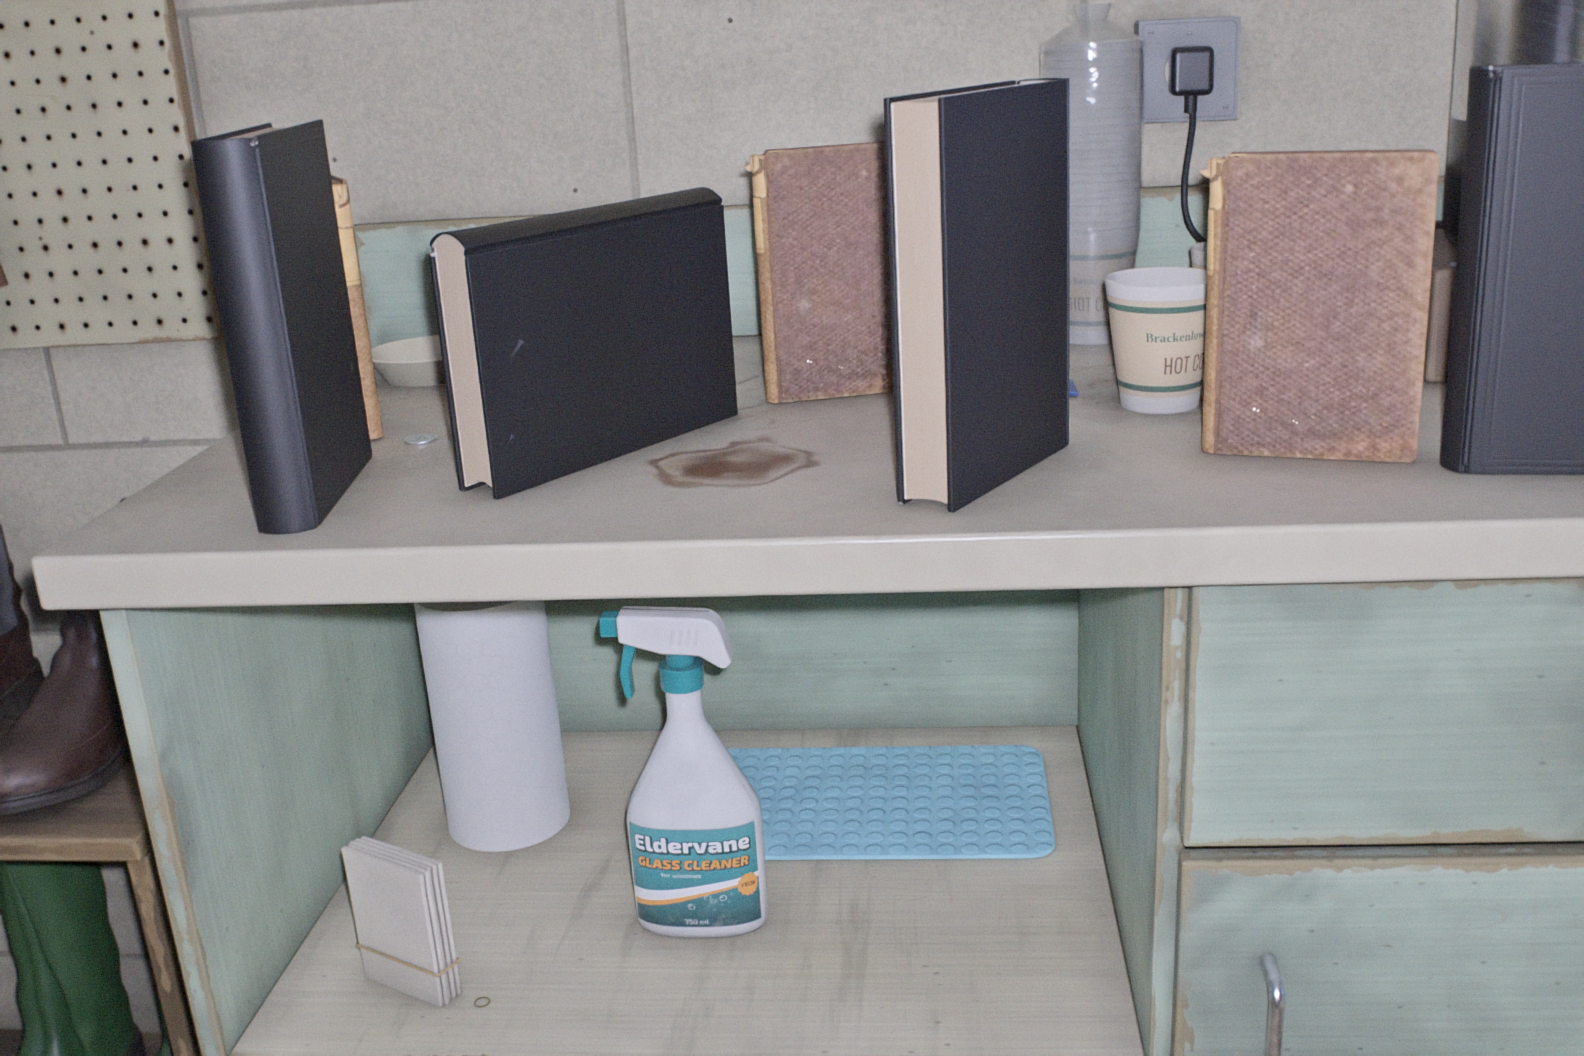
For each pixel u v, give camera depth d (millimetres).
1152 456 966
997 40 1307
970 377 871
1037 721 1498
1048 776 1399
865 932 1178
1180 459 957
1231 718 895
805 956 1153
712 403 1100
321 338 957
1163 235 1335
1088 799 1354
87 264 1418
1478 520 820
